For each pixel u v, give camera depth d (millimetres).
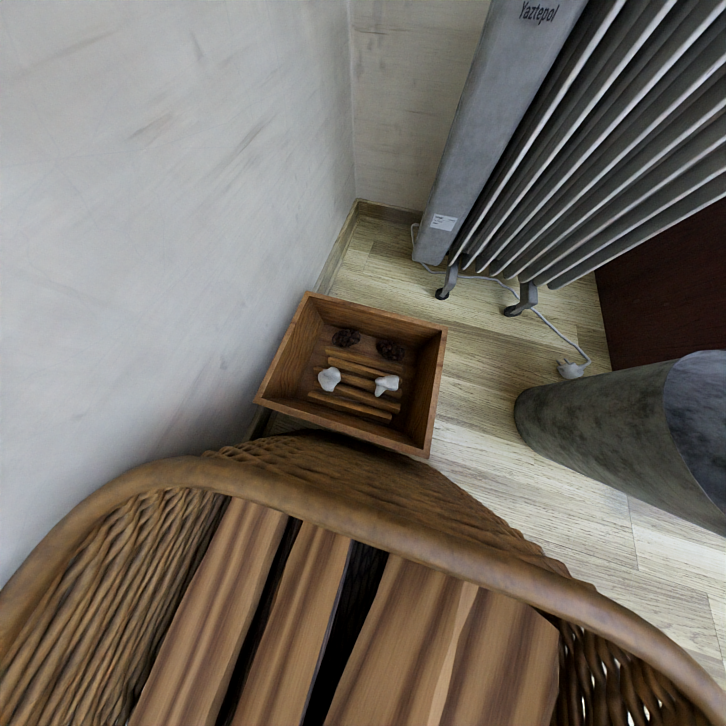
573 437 281
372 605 180
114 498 116
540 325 496
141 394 168
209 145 167
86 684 143
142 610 173
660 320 396
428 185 498
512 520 350
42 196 98
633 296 452
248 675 164
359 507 119
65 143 100
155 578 180
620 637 96
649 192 233
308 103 272
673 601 312
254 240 246
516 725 135
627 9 172
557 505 359
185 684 171
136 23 111
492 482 371
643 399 212
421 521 133
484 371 450
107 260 127
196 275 187
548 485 370
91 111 105
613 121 194
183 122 145
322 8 247
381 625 170
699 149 198
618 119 191
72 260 113
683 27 153
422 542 110
